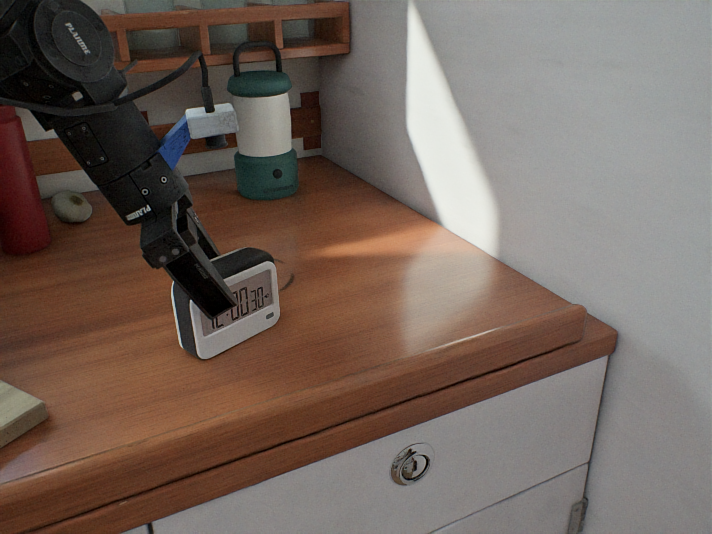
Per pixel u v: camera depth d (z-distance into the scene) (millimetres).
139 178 457
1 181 702
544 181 618
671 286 511
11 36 392
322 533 499
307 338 565
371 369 460
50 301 639
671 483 556
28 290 662
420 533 556
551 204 616
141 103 939
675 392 531
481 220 726
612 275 565
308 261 709
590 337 556
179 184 481
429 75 757
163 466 400
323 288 650
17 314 616
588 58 537
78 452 440
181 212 530
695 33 447
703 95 452
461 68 698
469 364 492
